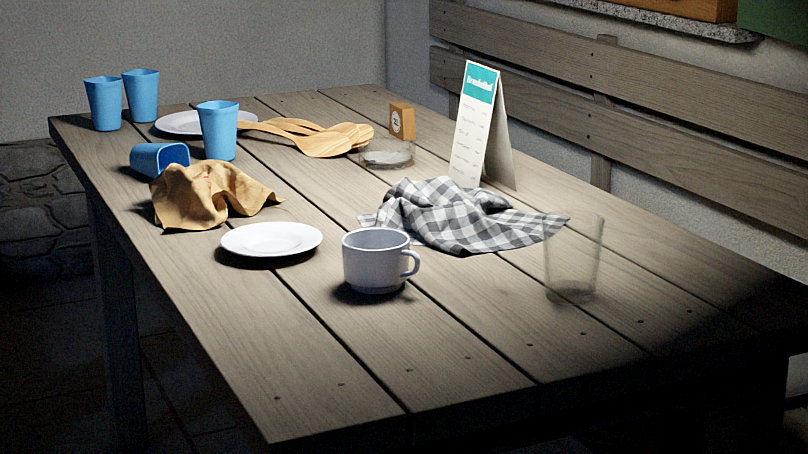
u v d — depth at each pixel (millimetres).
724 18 2159
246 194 1749
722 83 2171
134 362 2471
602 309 1365
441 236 1580
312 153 2044
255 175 1929
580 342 1277
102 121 2217
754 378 1383
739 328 1307
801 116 1992
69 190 3481
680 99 2295
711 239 2351
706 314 1346
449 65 3236
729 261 1511
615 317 1341
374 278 1400
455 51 3242
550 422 1298
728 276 1460
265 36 3598
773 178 2080
